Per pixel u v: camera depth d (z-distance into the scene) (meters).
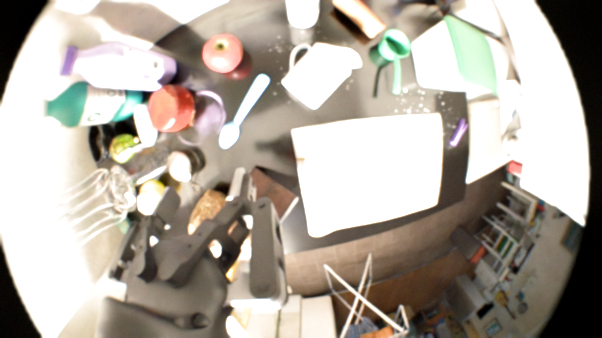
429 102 0.262
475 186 1.212
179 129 0.286
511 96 0.207
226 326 0.055
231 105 0.289
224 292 0.061
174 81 0.273
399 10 0.200
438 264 1.583
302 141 0.289
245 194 0.114
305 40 0.246
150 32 0.197
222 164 0.325
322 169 0.303
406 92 0.262
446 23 0.109
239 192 0.117
